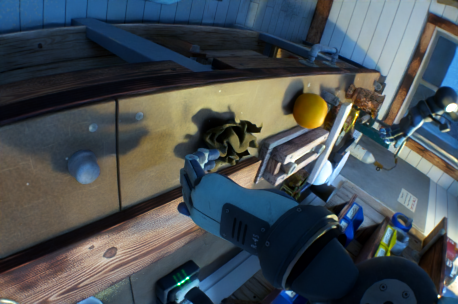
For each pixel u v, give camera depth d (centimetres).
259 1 145.5
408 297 9.4
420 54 147.9
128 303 45.2
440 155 158.9
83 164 20.5
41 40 59.5
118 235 29.1
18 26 64.9
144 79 26.4
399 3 146.3
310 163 78.8
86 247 25.8
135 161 27.6
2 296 18.7
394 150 185.8
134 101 23.3
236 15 139.8
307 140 55.3
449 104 50.2
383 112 184.3
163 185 33.7
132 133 25.2
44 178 19.7
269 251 15.1
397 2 147.0
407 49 155.0
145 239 33.9
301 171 72.0
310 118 45.9
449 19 124.5
